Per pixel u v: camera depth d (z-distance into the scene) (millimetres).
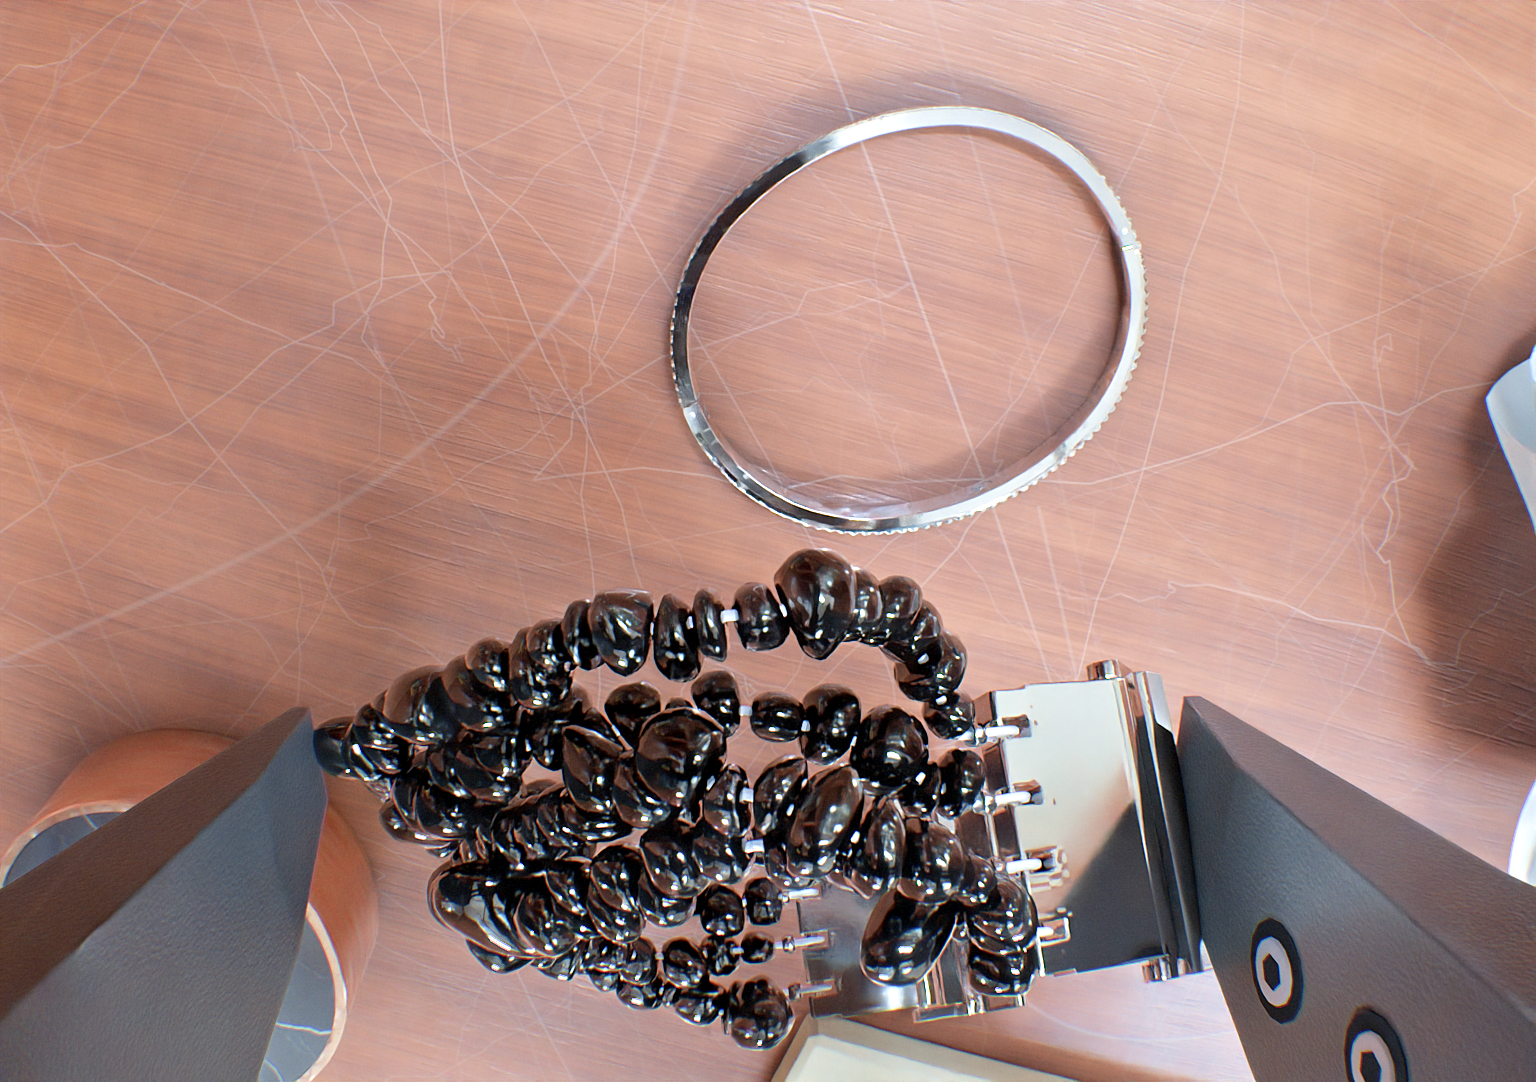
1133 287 190
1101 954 107
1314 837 97
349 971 201
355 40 183
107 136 185
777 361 197
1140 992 230
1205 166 191
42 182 187
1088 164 185
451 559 204
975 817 156
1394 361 199
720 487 202
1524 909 84
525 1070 232
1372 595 210
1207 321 197
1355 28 186
